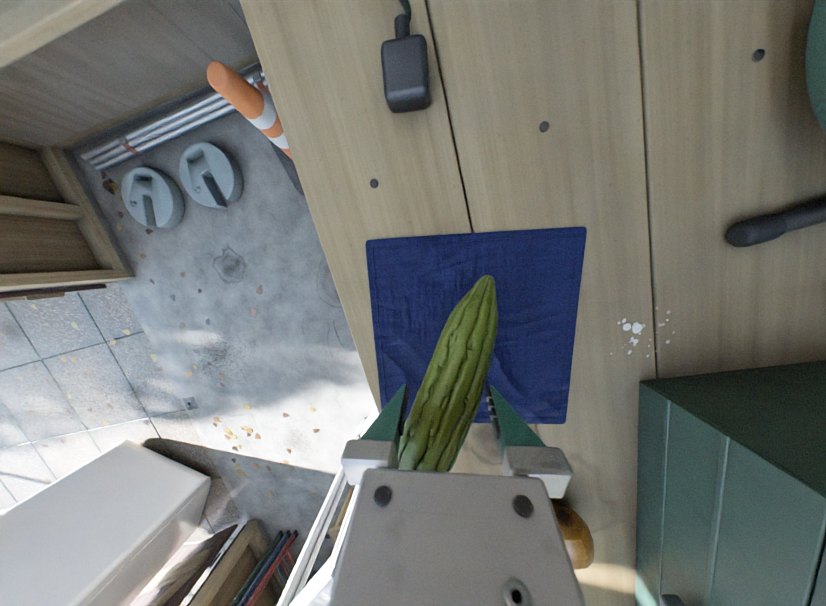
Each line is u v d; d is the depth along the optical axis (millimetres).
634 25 182
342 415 1335
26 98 840
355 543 76
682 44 182
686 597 232
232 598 1400
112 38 739
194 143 1010
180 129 1013
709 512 194
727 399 202
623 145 201
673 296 225
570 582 65
